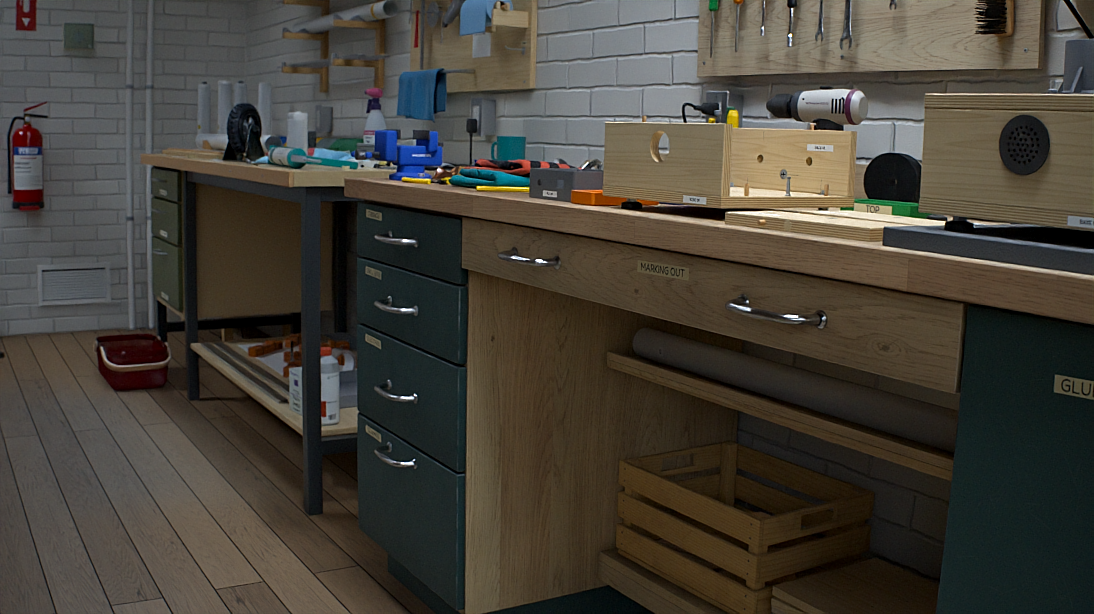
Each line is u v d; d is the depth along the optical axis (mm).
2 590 2208
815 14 2055
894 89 1944
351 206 4244
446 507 2013
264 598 2278
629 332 2129
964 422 1020
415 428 2113
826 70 2041
